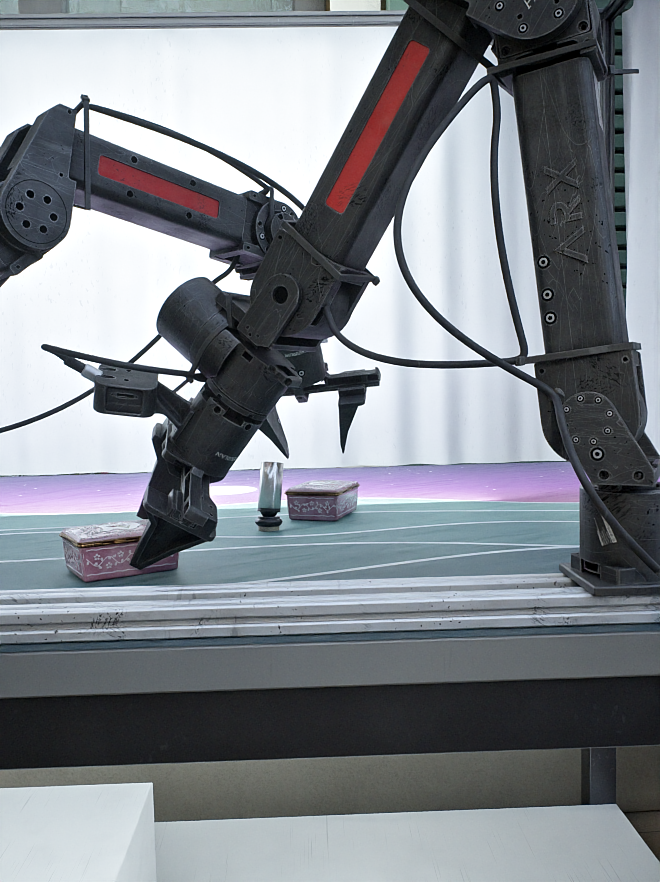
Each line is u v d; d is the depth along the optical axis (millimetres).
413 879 1285
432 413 1518
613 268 506
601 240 503
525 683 507
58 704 499
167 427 678
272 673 491
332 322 580
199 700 501
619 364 499
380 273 1496
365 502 1057
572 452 474
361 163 568
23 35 1445
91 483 1343
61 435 1498
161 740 502
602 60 519
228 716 503
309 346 651
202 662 489
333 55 1462
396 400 1508
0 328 1486
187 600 515
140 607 501
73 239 1480
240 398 626
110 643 497
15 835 1092
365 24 1436
